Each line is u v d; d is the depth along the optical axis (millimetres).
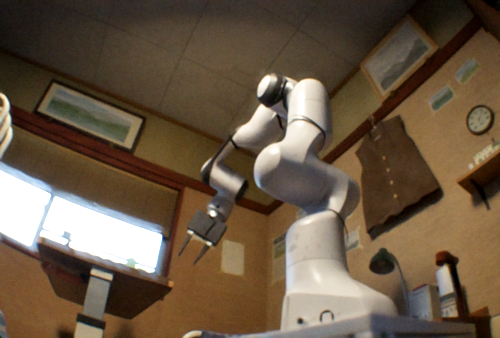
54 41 1878
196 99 2342
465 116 1121
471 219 959
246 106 2382
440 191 1143
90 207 1761
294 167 550
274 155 554
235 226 2263
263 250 2275
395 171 1346
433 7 1463
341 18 1765
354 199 606
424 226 1160
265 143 954
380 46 1693
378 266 1091
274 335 258
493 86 1000
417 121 1391
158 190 2091
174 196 2137
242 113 2441
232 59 2054
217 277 1949
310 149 590
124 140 2093
